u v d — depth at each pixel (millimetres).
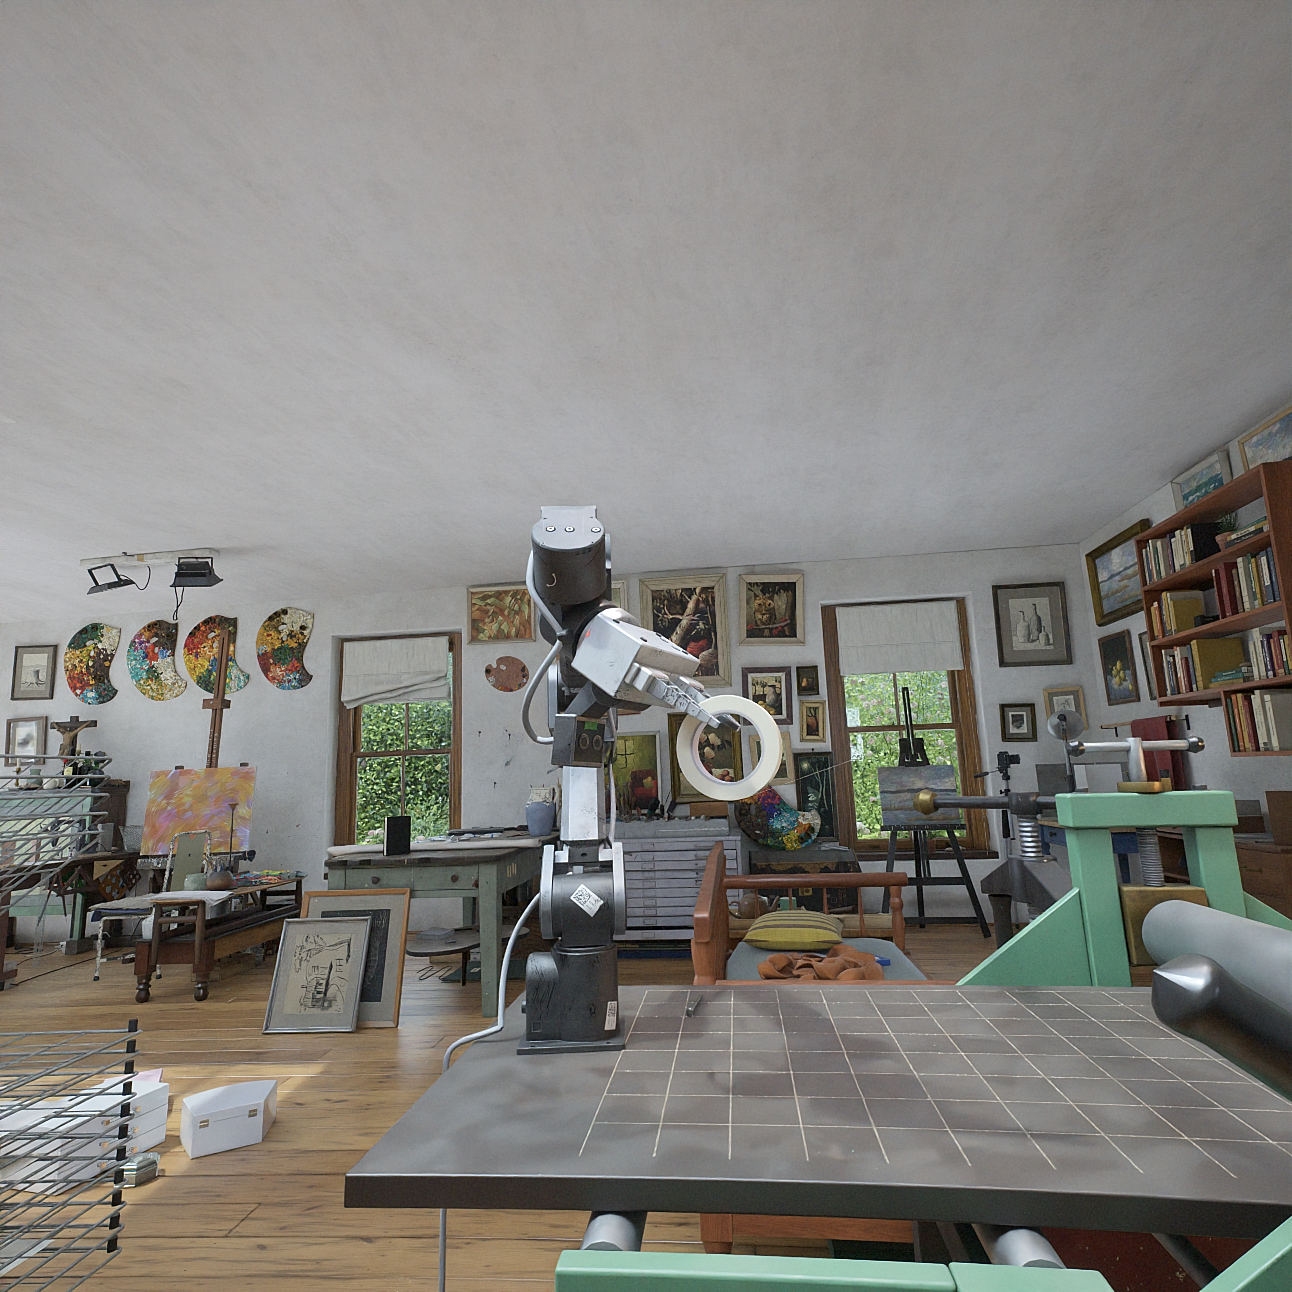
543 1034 738
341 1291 1797
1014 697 5757
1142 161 2197
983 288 2720
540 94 1898
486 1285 1789
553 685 940
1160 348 3171
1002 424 3793
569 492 4458
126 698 6576
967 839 5786
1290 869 3253
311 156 2063
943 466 4284
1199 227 2478
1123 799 931
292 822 6245
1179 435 4016
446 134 2002
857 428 3762
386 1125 2635
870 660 5971
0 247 2380
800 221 2356
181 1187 2307
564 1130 563
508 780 6097
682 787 5907
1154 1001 337
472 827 5884
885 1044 714
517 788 6079
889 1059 678
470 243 2394
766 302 2743
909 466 4265
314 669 6425
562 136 2018
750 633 6029
